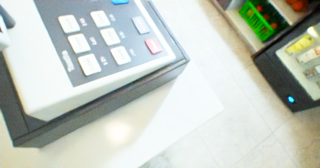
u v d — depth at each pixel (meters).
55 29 0.323
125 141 0.435
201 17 1.862
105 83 0.316
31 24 0.312
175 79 0.521
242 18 1.804
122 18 0.394
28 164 0.382
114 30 0.371
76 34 0.335
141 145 0.438
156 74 0.400
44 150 0.396
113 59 0.340
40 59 0.292
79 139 0.417
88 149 0.413
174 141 0.457
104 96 0.361
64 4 0.354
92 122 0.436
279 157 1.469
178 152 1.332
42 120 0.323
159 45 0.399
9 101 0.324
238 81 1.662
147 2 0.470
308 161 1.505
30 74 0.277
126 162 0.419
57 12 0.341
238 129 1.489
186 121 0.482
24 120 0.319
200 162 1.336
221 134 1.446
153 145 0.444
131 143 0.436
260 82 1.706
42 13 0.328
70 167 0.394
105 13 0.383
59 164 0.392
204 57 1.687
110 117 0.448
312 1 1.492
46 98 0.270
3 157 0.378
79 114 0.339
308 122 1.646
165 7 1.818
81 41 0.327
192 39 1.736
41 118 0.295
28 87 0.269
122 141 0.433
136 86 0.381
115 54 0.342
